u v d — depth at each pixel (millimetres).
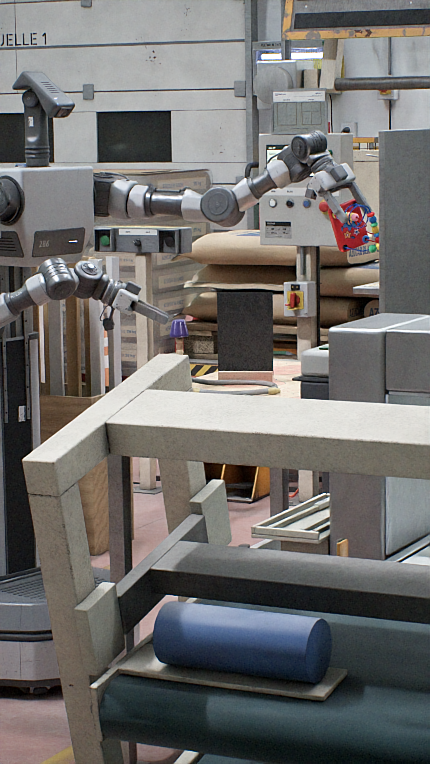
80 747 2635
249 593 2598
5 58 11554
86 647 2542
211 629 2475
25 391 5207
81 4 11259
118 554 4387
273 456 2480
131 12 11124
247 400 2587
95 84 11295
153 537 6873
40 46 11430
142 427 2555
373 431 2431
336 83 8578
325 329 7544
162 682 2522
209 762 2777
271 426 2489
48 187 4949
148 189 5112
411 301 4119
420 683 2447
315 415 2506
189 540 2761
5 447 5169
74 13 11296
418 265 4146
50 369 6719
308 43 10597
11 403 5172
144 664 2556
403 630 2602
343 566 2589
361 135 10645
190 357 7860
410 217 4090
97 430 2565
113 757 2648
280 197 7249
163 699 2485
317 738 2375
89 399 6524
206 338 7815
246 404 2574
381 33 8361
